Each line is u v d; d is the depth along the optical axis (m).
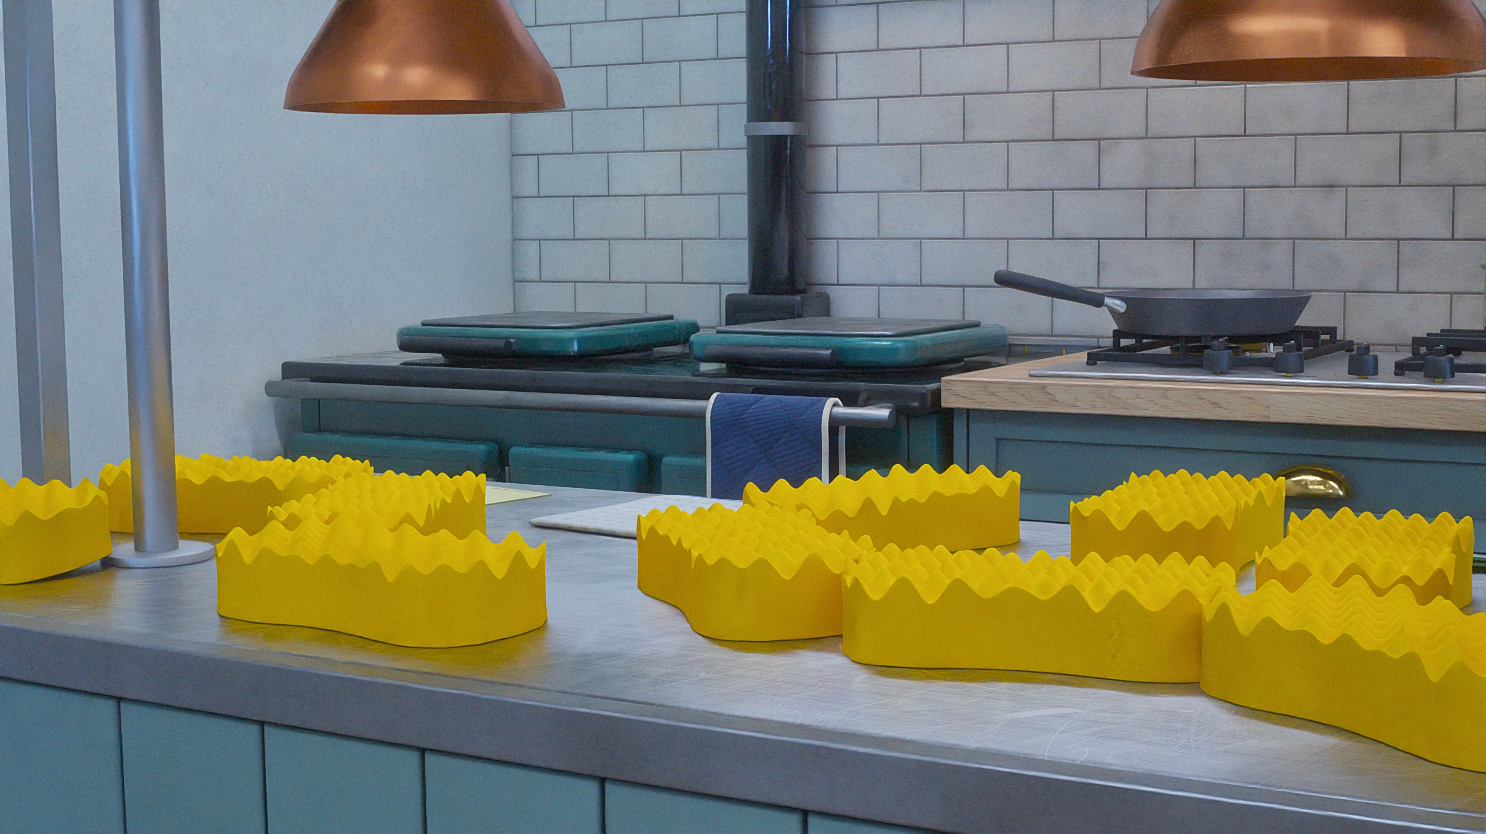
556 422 2.887
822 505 1.203
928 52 3.207
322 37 1.062
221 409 3.042
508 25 1.071
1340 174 2.897
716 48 3.403
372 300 3.334
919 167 3.234
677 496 1.443
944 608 0.923
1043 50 3.108
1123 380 2.487
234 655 0.966
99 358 2.827
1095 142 3.080
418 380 2.958
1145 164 3.044
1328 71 0.926
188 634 1.015
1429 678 0.758
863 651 0.937
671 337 3.223
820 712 0.847
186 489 1.341
